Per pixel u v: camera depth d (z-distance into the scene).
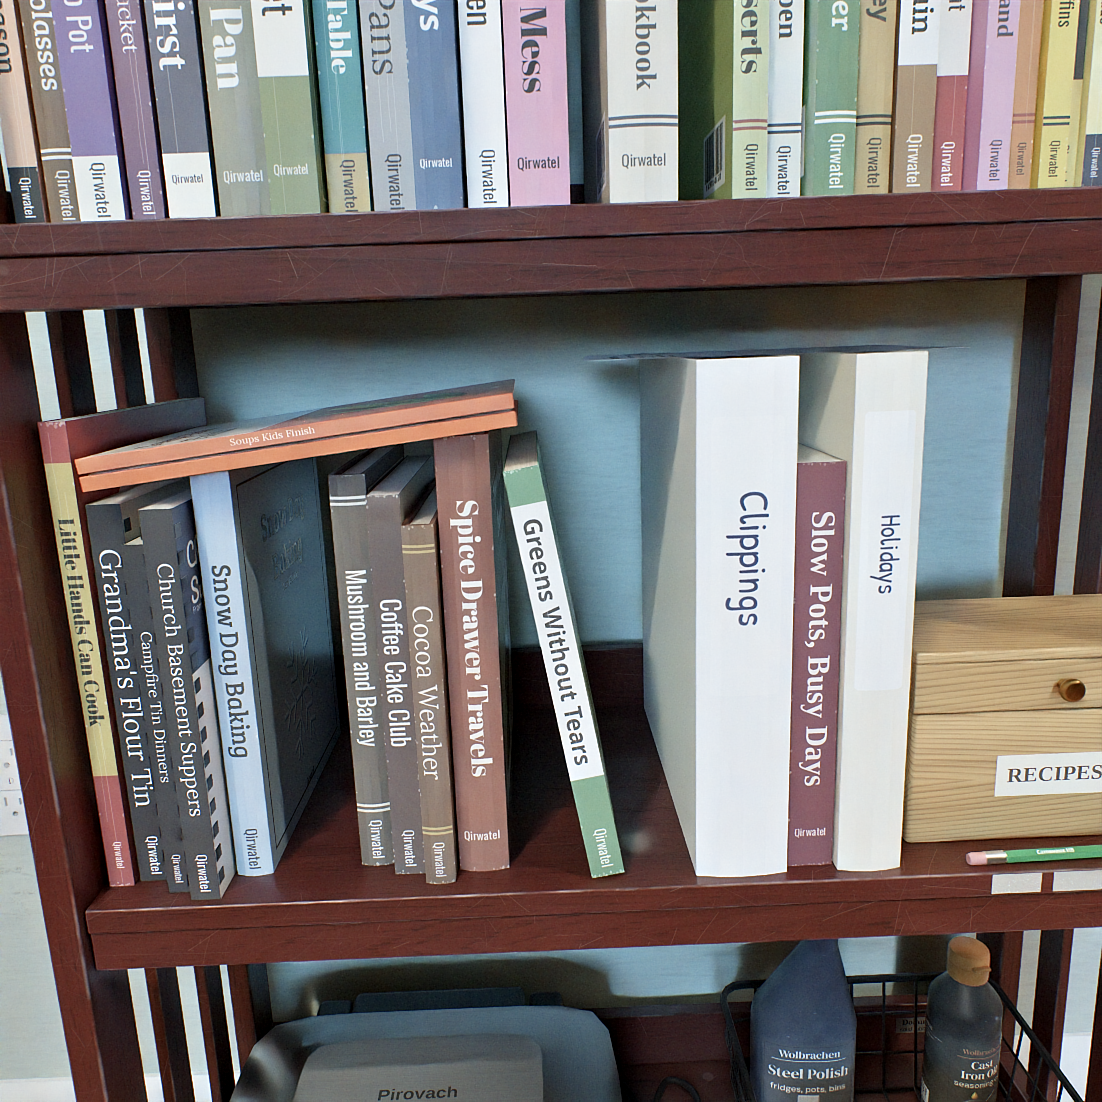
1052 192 0.437
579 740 0.506
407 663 0.508
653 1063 0.849
